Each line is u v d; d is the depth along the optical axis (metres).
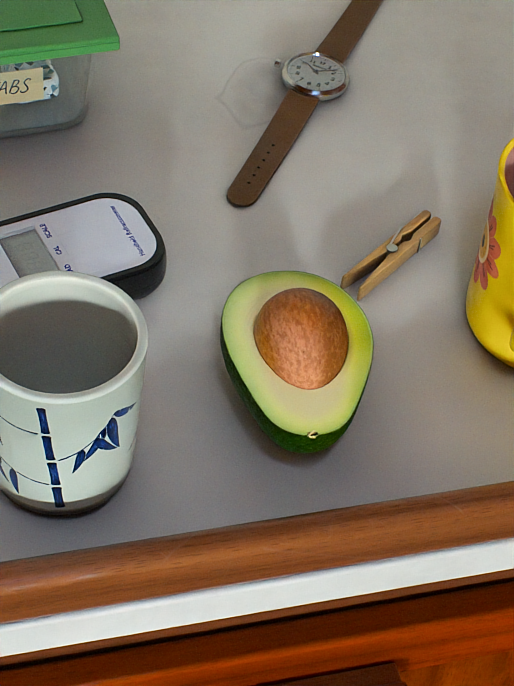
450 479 0.758
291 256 0.849
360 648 0.779
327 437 0.719
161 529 0.723
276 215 0.870
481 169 0.911
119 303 0.688
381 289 0.839
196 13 0.986
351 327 0.761
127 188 0.873
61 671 0.745
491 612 0.790
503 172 0.758
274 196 0.880
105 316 0.700
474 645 0.807
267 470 0.751
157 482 0.741
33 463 0.679
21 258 0.802
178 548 0.680
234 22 0.983
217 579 0.695
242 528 0.690
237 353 0.743
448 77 0.966
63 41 0.839
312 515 0.699
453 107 0.947
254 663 0.763
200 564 0.683
